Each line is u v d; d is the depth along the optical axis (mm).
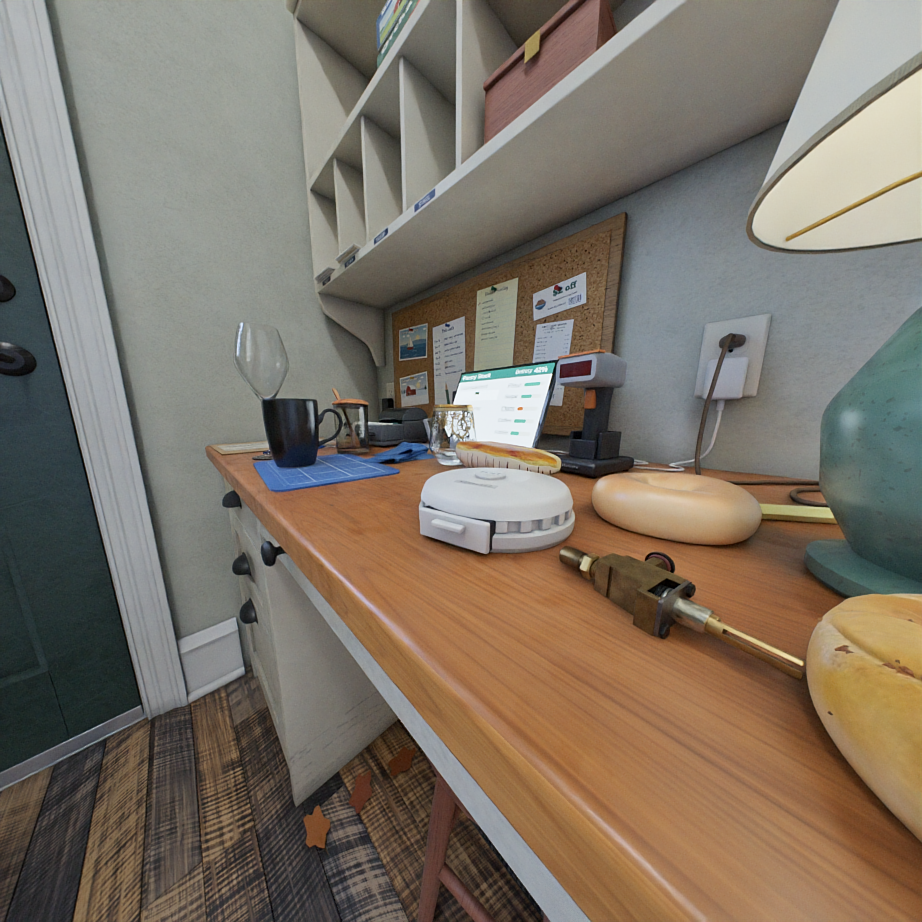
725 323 431
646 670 107
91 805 633
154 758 718
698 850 64
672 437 499
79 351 638
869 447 134
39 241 588
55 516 659
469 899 422
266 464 500
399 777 679
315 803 635
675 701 96
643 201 486
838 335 364
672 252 468
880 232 192
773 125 375
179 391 769
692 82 326
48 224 591
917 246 320
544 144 401
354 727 706
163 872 541
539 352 633
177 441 779
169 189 708
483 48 468
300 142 877
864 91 104
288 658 572
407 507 287
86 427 662
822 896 58
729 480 389
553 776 77
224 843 577
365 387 1129
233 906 503
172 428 769
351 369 1081
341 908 501
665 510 208
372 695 731
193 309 766
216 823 605
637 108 354
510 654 115
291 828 597
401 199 725
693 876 60
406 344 966
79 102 605
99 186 636
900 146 177
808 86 134
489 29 471
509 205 521
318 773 654
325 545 207
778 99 344
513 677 105
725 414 448
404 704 192
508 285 666
